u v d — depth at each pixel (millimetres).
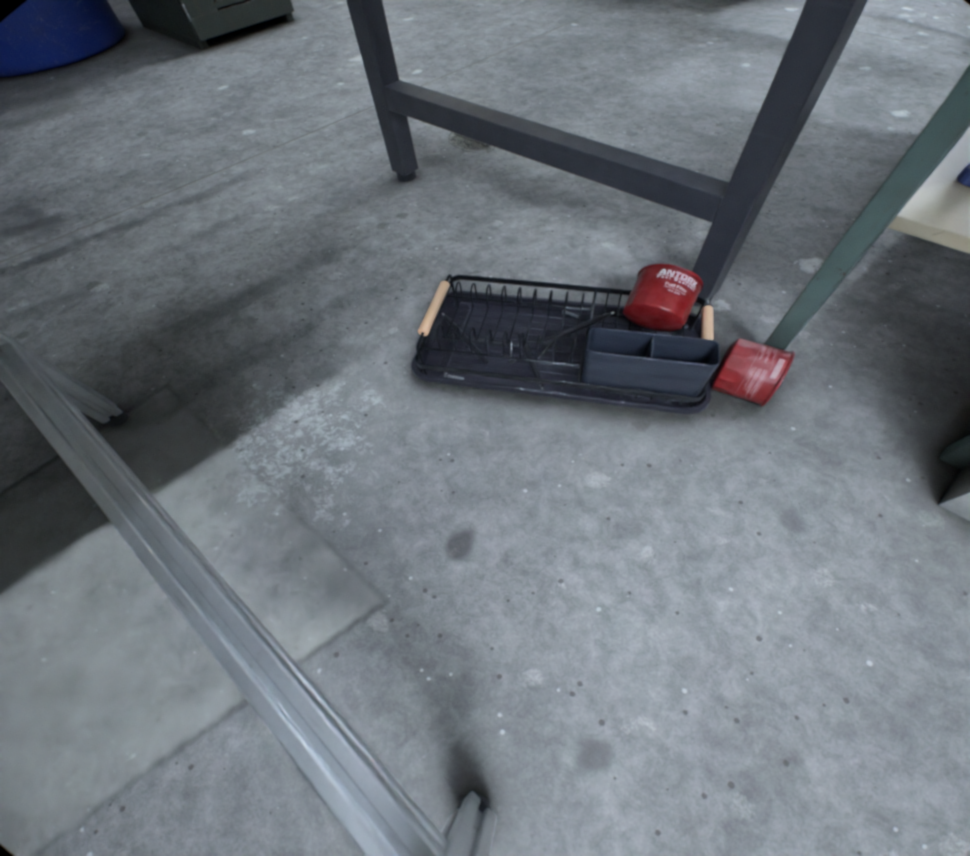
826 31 489
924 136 440
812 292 618
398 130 1044
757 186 642
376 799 325
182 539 460
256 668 381
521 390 747
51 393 548
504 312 874
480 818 449
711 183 705
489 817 445
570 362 728
